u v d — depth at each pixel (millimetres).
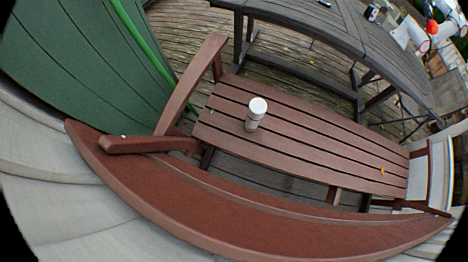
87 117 297
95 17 210
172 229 112
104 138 165
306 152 556
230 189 285
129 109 490
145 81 533
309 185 876
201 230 118
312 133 588
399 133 1019
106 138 168
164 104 734
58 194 68
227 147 562
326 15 454
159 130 382
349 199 806
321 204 813
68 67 191
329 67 1312
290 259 98
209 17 1594
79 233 53
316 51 1397
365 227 175
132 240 90
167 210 128
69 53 180
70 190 94
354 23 468
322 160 541
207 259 119
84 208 92
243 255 103
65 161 115
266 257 100
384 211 700
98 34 246
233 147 562
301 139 578
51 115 173
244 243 116
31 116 96
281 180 896
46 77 131
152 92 604
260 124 602
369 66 554
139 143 236
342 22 448
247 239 125
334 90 1150
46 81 134
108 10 237
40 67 106
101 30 250
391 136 1007
